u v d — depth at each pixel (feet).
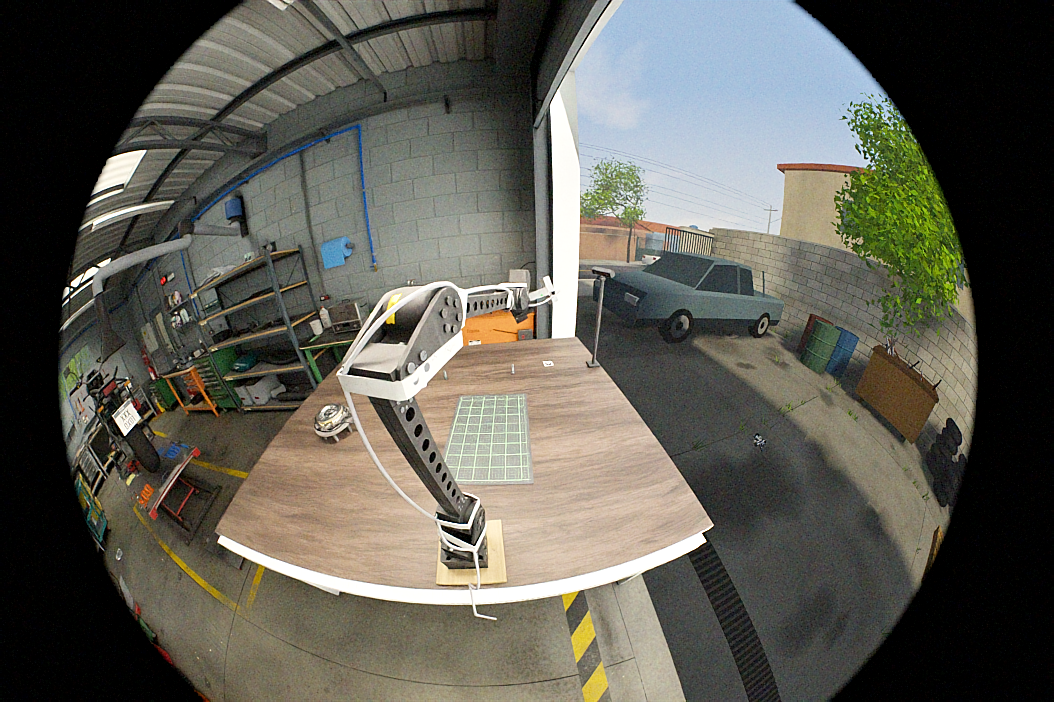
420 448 0.823
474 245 6.604
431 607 2.664
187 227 1.819
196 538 1.857
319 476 2.028
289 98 2.401
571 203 4.481
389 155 4.774
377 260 6.363
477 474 2.214
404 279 6.820
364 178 4.978
